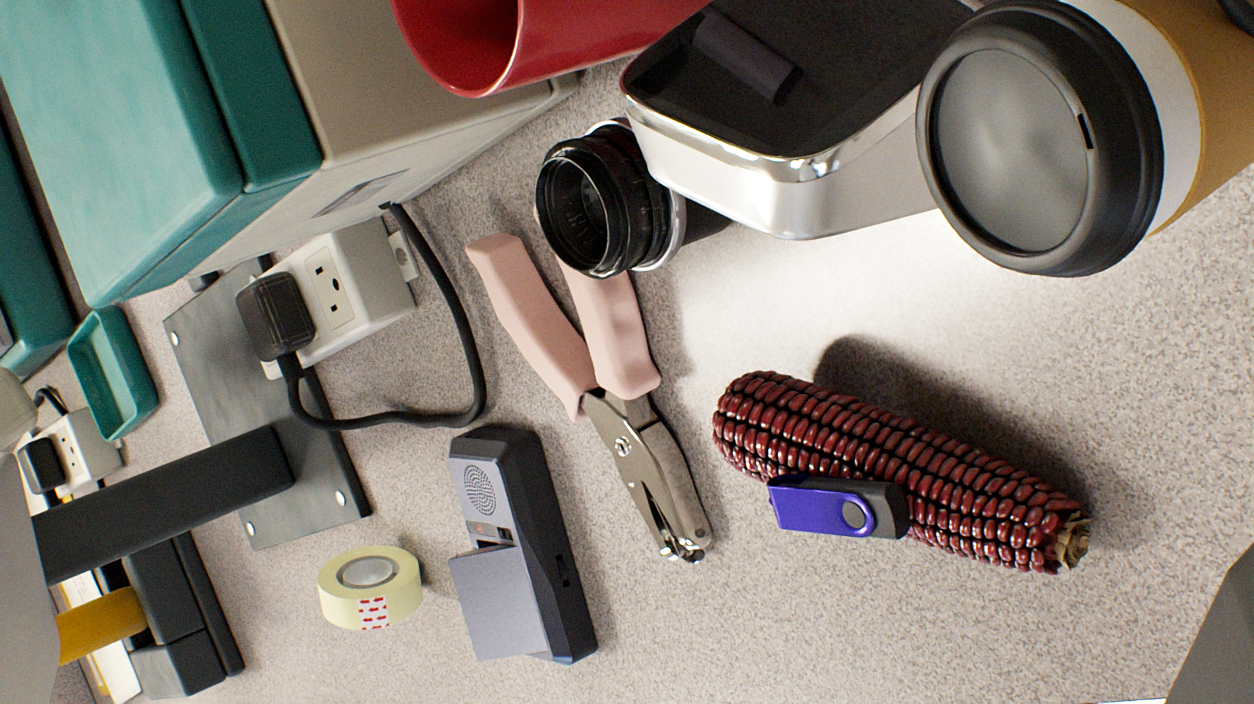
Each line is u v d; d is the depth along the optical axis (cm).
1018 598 58.2
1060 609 56.8
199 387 108.9
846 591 65.5
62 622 118.1
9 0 69.8
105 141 65.7
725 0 54.3
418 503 91.4
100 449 127.4
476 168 76.7
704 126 49.6
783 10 53.1
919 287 57.5
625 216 59.7
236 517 113.1
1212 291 48.2
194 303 105.2
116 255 68.5
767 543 68.5
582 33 55.6
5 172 124.5
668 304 68.7
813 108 48.9
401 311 84.0
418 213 81.9
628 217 59.6
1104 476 53.5
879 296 59.1
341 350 92.9
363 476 95.7
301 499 101.5
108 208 67.6
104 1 61.7
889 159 49.3
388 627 99.5
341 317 84.8
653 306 69.5
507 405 80.9
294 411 87.0
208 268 75.4
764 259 63.3
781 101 49.5
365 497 96.1
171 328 109.6
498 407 81.6
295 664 113.2
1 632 10.0
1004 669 59.9
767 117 49.1
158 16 59.1
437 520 90.3
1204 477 50.4
